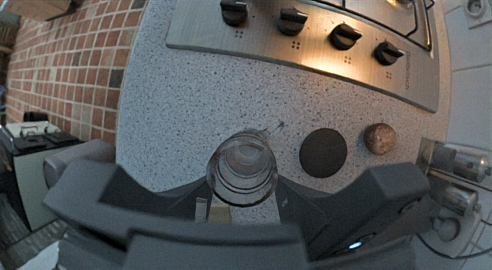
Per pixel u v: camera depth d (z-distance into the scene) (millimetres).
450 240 129
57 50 1133
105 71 1136
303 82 231
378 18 218
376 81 220
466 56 170
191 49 228
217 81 233
